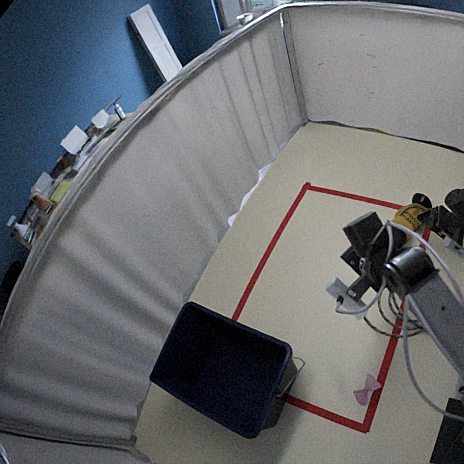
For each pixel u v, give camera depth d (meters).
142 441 0.809
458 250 0.887
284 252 1.074
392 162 1.241
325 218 1.128
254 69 0.883
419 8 0.735
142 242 0.746
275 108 1.125
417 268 0.478
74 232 0.500
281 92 1.115
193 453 0.811
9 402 0.348
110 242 0.618
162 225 0.797
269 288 1.022
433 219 0.931
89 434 0.618
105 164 0.520
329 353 0.945
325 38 0.942
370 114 1.258
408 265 0.475
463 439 0.725
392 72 1.020
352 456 0.835
